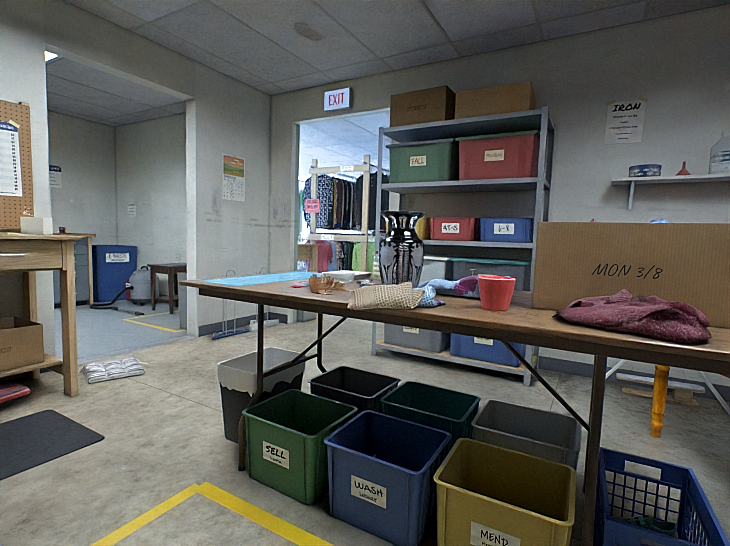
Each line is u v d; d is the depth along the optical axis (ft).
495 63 10.178
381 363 10.084
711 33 8.070
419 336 10.205
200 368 9.290
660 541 3.209
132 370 8.624
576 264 3.881
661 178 8.088
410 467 4.961
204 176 11.872
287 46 10.303
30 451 5.610
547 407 7.711
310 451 4.587
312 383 6.191
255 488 4.979
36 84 8.243
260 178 13.820
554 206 9.690
